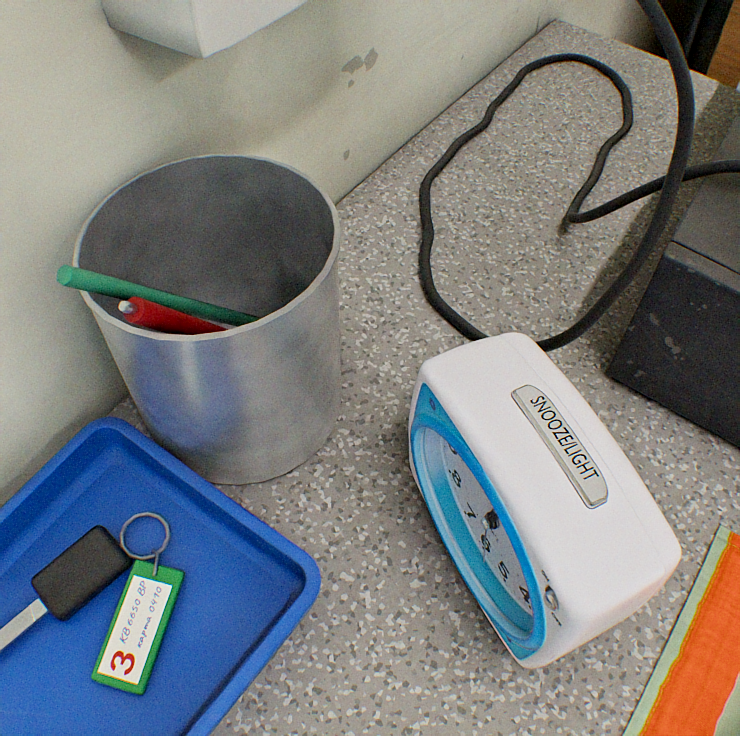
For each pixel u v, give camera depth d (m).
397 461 0.330
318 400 0.299
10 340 0.269
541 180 0.457
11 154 0.226
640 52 0.572
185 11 0.203
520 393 0.237
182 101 0.285
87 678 0.263
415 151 0.473
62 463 0.300
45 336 0.286
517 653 0.259
